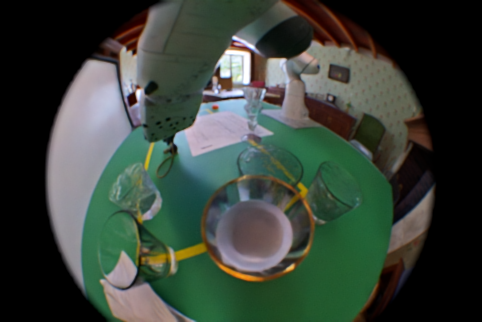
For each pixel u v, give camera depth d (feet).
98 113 0.581
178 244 0.453
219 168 0.833
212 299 0.280
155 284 0.272
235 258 0.275
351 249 0.359
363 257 0.286
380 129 2.330
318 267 0.351
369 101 2.372
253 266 0.257
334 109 4.405
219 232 0.330
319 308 0.178
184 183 0.732
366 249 0.312
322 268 0.341
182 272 0.356
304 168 0.841
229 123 1.494
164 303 0.194
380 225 0.376
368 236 0.368
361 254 0.307
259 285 0.335
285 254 0.270
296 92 1.361
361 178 0.765
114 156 1.151
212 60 0.174
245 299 0.287
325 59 3.115
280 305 0.249
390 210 0.417
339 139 1.414
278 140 1.149
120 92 1.115
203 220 0.228
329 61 2.992
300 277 0.336
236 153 0.964
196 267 0.385
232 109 2.160
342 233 0.448
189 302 0.250
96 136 0.670
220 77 6.131
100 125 0.728
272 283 0.336
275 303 0.261
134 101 3.087
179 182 0.738
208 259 0.419
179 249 0.436
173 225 0.522
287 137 1.217
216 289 0.319
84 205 0.365
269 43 0.194
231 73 9.703
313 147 1.096
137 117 2.783
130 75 2.606
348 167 0.881
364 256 0.286
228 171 0.810
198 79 0.225
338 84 3.751
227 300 0.282
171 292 0.267
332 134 1.526
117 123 1.311
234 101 3.034
